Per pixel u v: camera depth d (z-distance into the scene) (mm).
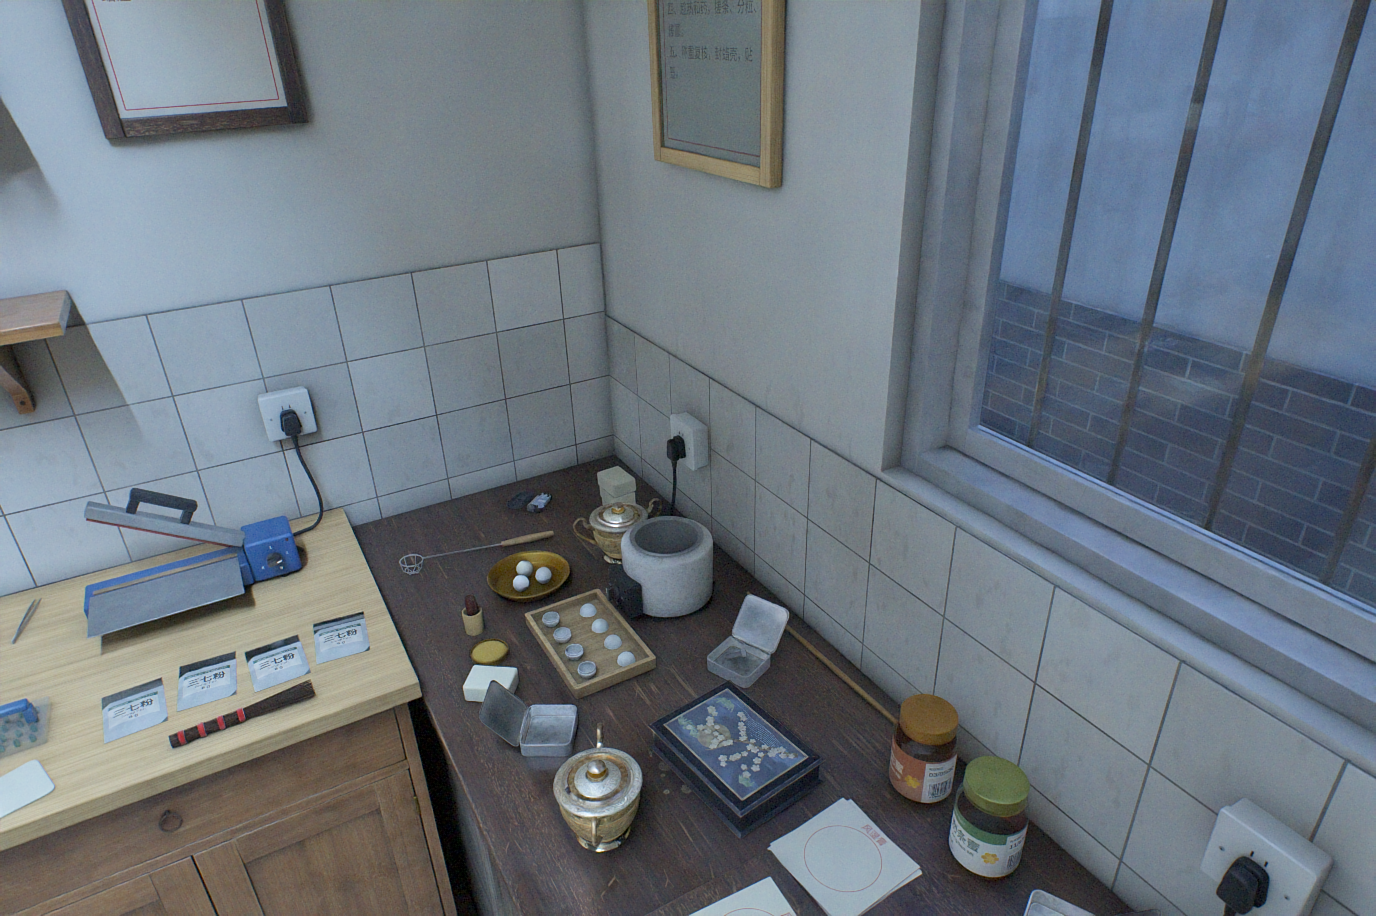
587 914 1009
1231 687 823
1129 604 926
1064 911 985
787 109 1183
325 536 1677
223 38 1370
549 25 1617
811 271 1228
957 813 1022
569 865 1068
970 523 1080
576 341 1895
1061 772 1039
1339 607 803
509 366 1840
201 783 1225
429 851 1497
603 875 1054
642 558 1446
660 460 1840
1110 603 929
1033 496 1074
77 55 1303
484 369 1815
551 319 1845
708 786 1113
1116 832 987
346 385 1687
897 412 1175
